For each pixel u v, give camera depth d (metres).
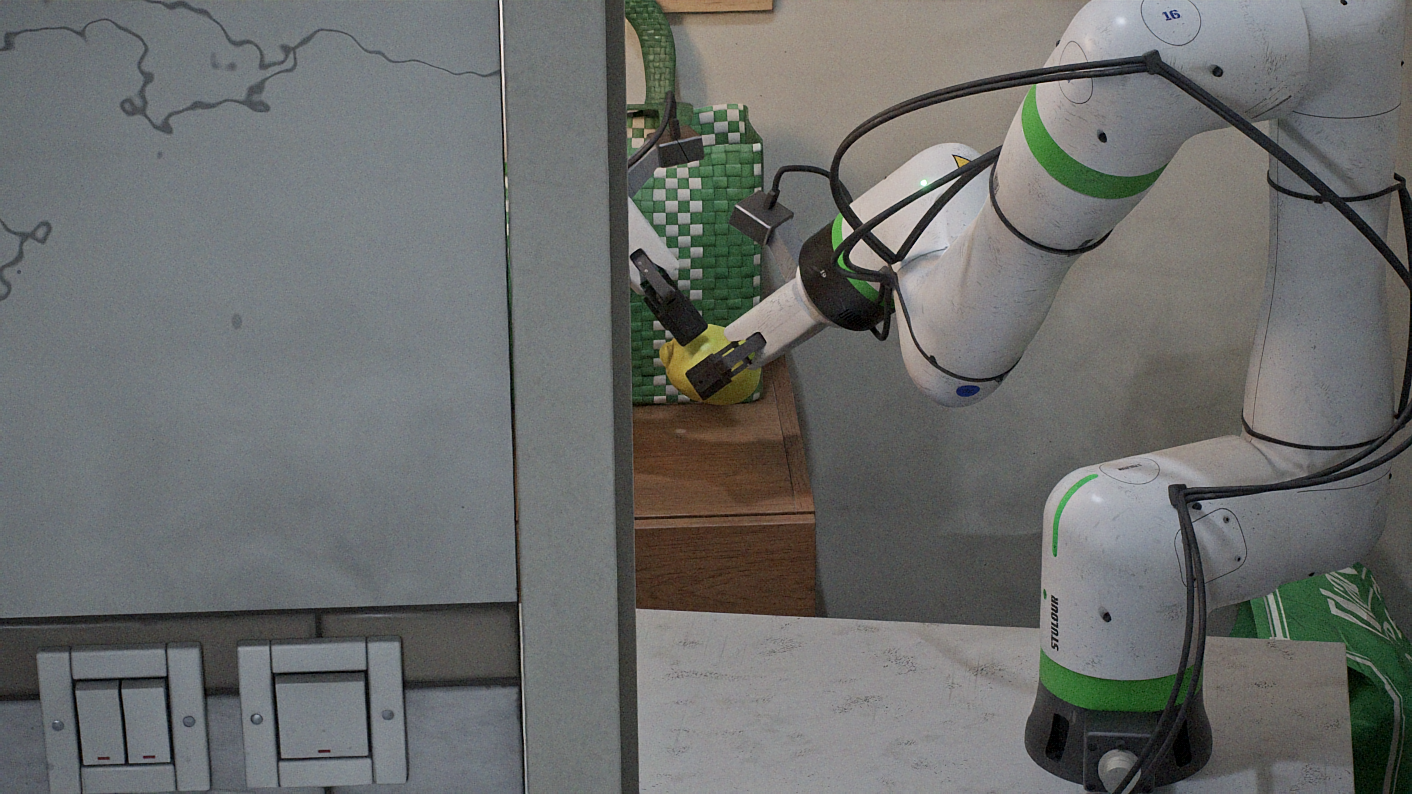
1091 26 2.844
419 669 1.892
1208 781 3.061
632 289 3.664
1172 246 3.932
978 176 3.276
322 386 1.828
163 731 1.888
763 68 3.829
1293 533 3.041
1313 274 2.994
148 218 1.788
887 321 3.300
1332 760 3.090
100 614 1.870
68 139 1.770
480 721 1.906
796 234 3.424
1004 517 4.047
